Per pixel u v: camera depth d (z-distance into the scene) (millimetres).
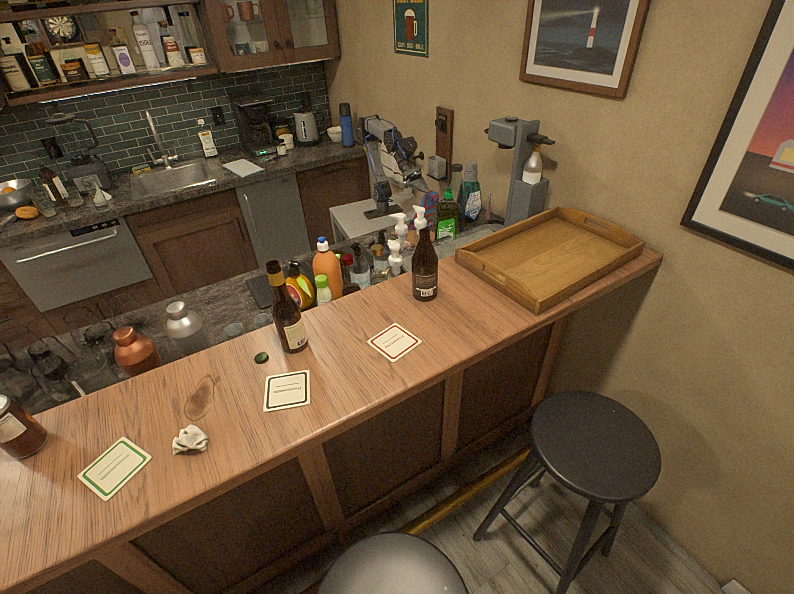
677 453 1335
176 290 2446
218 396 808
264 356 883
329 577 806
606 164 1202
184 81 2359
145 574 1055
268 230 2522
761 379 1023
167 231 2231
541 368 1698
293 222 2583
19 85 1884
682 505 1387
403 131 2142
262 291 1348
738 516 1208
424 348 888
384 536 865
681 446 1311
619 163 1165
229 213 2361
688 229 1060
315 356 885
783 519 1086
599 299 1405
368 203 2019
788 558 1107
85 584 972
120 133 2328
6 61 1815
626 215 1204
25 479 675
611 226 1175
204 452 707
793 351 937
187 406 791
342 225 1841
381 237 1274
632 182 1151
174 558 1102
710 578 1367
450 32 1573
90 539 593
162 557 1073
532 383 1755
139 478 671
